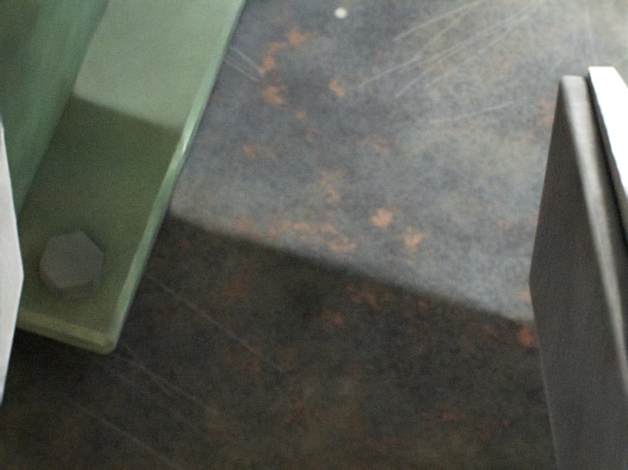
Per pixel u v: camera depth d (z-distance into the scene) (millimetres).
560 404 104
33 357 375
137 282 381
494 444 376
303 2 428
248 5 426
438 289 393
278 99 414
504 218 404
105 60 403
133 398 373
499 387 383
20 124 356
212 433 371
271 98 414
